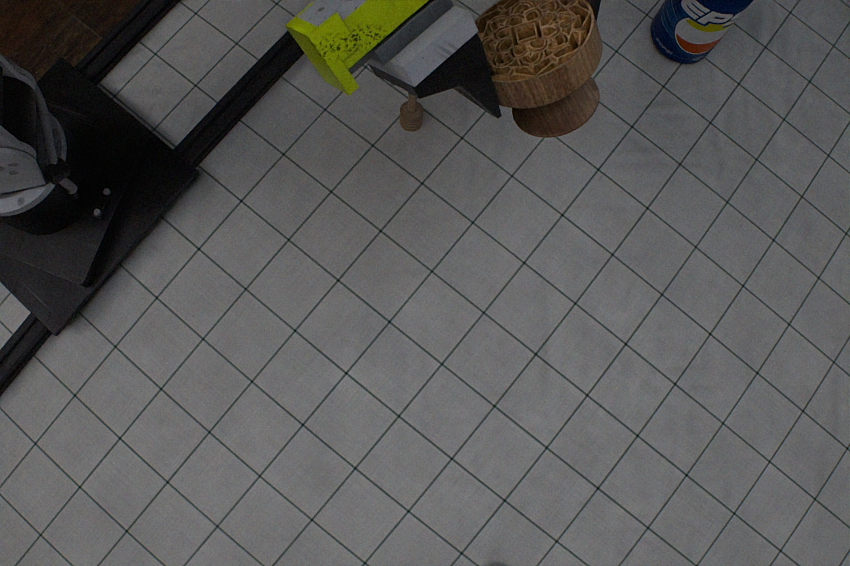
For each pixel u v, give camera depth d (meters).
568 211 0.606
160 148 0.583
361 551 0.551
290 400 0.572
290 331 0.583
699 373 0.582
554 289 0.593
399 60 0.274
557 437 0.570
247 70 0.625
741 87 0.632
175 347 0.579
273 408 0.571
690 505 0.561
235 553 0.549
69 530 0.549
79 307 0.559
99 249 0.554
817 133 0.625
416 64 0.272
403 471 0.564
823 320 0.592
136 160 0.565
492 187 0.608
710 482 0.565
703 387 0.579
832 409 0.577
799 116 0.628
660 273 0.597
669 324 0.589
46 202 0.502
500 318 0.588
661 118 0.624
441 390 0.576
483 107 0.327
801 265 0.601
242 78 0.602
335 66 0.263
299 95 0.621
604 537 0.556
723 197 0.611
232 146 0.612
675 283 0.596
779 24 0.646
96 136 0.568
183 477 0.559
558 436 0.570
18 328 0.559
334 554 0.550
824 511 0.561
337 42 0.258
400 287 0.591
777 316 0.592
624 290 0.594
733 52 0.639
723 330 0.589
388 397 0.574
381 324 0.585
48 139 0.473
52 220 0.529
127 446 0.563
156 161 0.581
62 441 0.562
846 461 0.569
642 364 0.582
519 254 0.598
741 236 0.604
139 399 0.570
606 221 0.605
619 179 0.612
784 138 0.623
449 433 0.570
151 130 0.614
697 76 0.633
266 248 0.595
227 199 0.603
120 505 0.554
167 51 0.628
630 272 0.597
